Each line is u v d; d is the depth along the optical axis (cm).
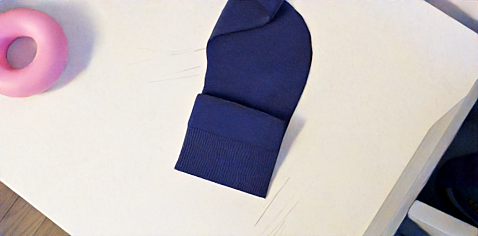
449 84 43.6
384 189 42.0
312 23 45.1
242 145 42.0
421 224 29.9
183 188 42.4
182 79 44.3
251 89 43.7
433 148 34.3
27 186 42.7
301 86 43.7
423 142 40.8
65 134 43.6
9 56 45.1
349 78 44.0
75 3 46.0
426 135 41.7
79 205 42.3
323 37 44.8
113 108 43.9
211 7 45.6
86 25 45.6
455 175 37.0
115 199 42.3
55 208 42.3
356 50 44.5
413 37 44.6
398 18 45.0
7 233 110.3
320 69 44.2
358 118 43.2
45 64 42.2
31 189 42.7
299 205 41.9
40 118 43.9
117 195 42.4
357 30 44.8
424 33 44.6
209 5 45.7
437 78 43.8
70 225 42.0
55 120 43.8
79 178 42.8
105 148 43.2
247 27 44.2
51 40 42.6
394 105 43.4
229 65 44.1
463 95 43.4
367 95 43.6
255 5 44.8
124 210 42.1
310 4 45.4
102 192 42.5
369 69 44.1
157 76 44.4
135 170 42.8
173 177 42.6
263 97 43.6
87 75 44.6
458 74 43.8
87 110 43.9
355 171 42.3
